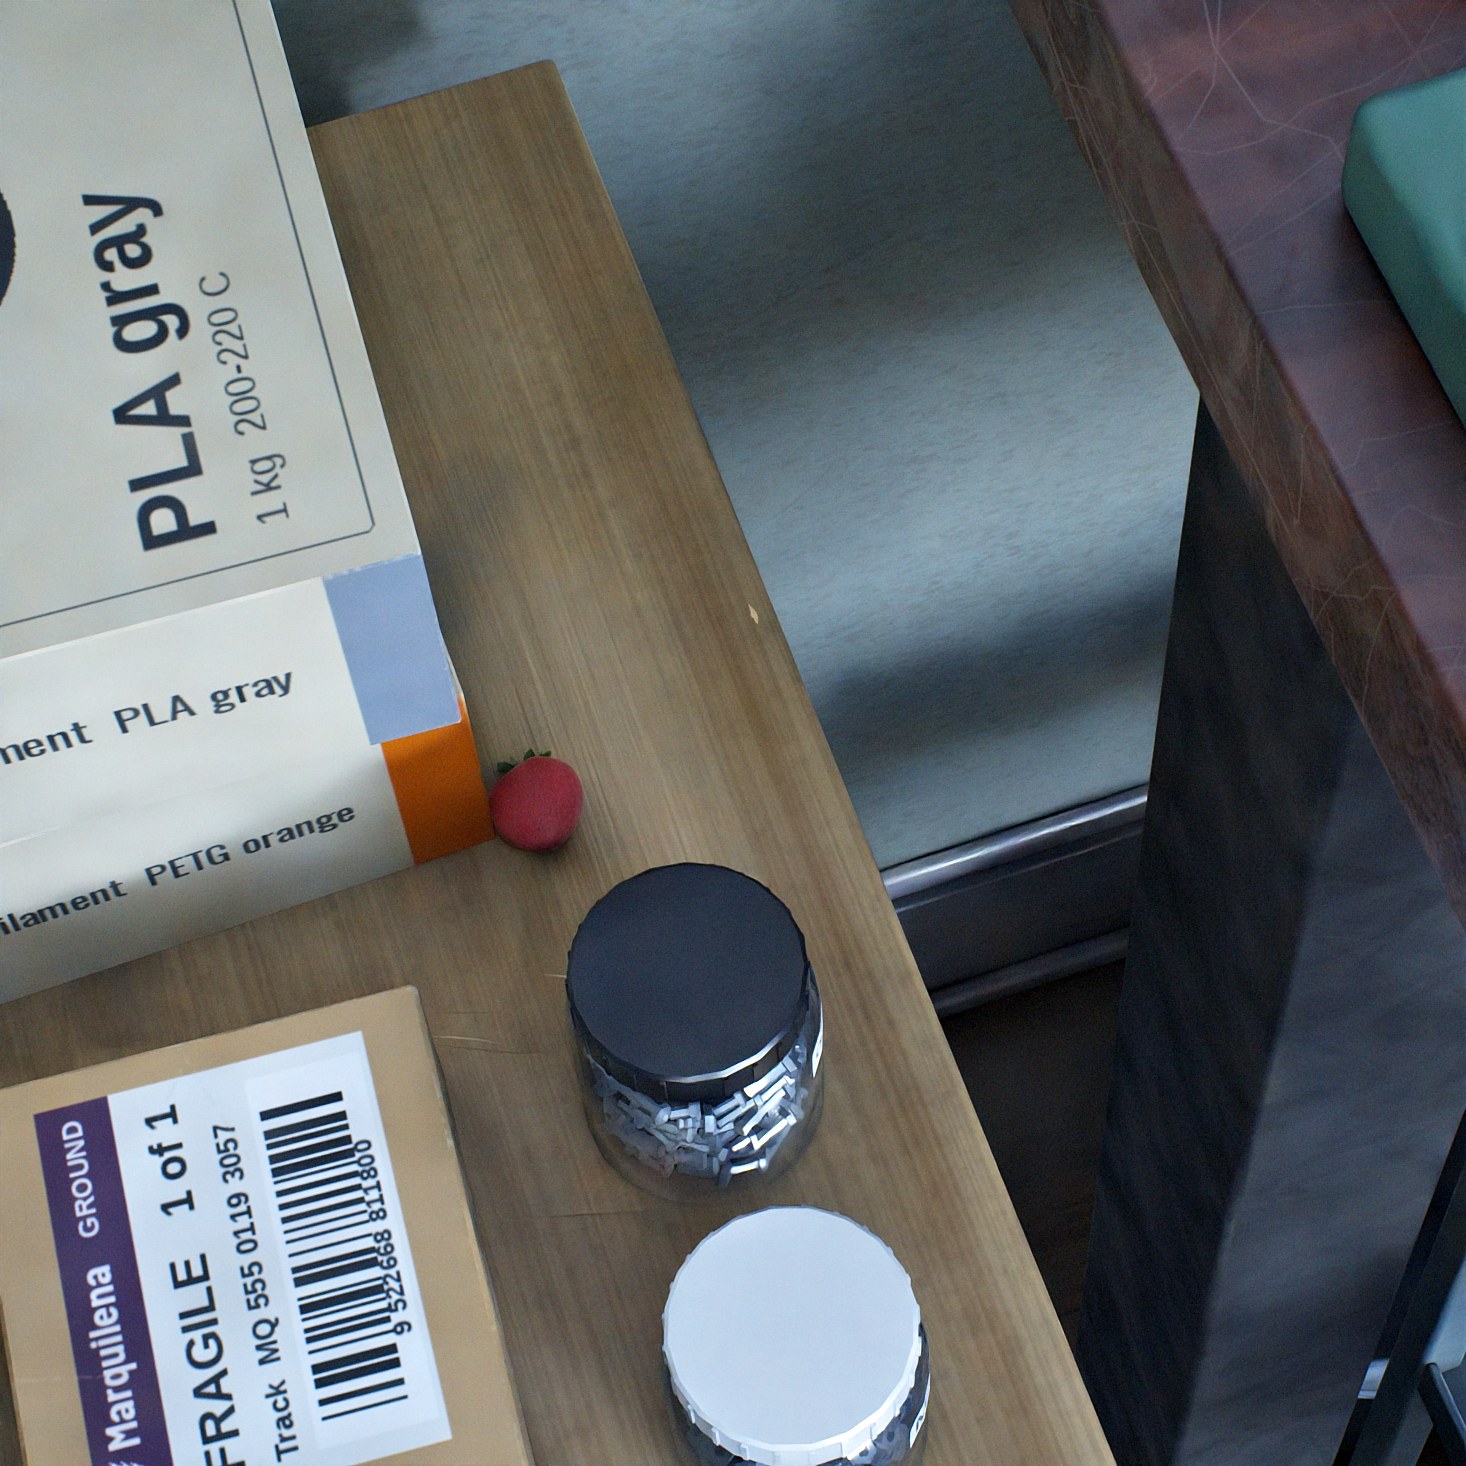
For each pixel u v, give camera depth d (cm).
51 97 77.6
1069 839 165.8
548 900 83.6
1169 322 55.0
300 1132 75.3
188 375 73.7
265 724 75.4
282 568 71.2
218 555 71.4
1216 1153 80.1
